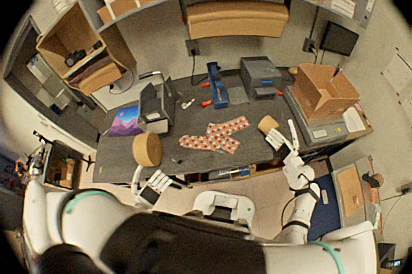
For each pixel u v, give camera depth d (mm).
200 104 834
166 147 729
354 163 681
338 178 649
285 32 660
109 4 229
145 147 553
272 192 1367
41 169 949
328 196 741
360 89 679
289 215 1221
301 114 644
